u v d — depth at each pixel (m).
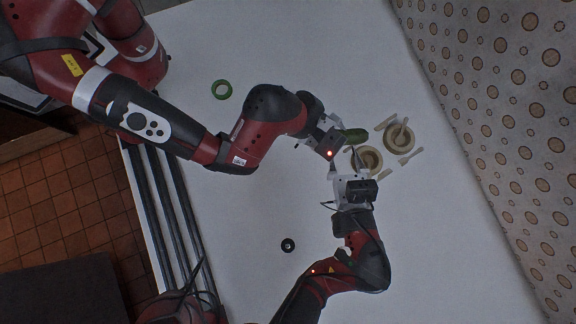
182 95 1.246
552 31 0.708
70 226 2.016
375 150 1.160
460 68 1.046
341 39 1.290
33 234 2.007
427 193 1.162
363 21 1.305
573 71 0.695
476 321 1.074
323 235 1.135
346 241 0.685
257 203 1.159
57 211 2.035
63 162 2.099
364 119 1.221
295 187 1.170
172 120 0.527
